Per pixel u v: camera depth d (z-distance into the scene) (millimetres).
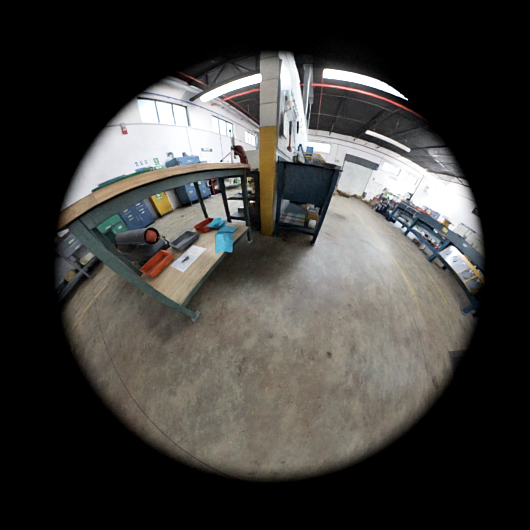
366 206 4365
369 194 6087
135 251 799
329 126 3464
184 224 1761
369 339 552
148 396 239
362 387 350
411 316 601
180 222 1853
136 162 1118
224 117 2400
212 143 2783
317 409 313
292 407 335
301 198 1003
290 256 1145
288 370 479
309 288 875
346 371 439
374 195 5933
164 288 560
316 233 1197
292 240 1361
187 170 306
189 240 868
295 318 703
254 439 208
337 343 568
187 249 843
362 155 4371
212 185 3304
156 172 205
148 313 615
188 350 506
